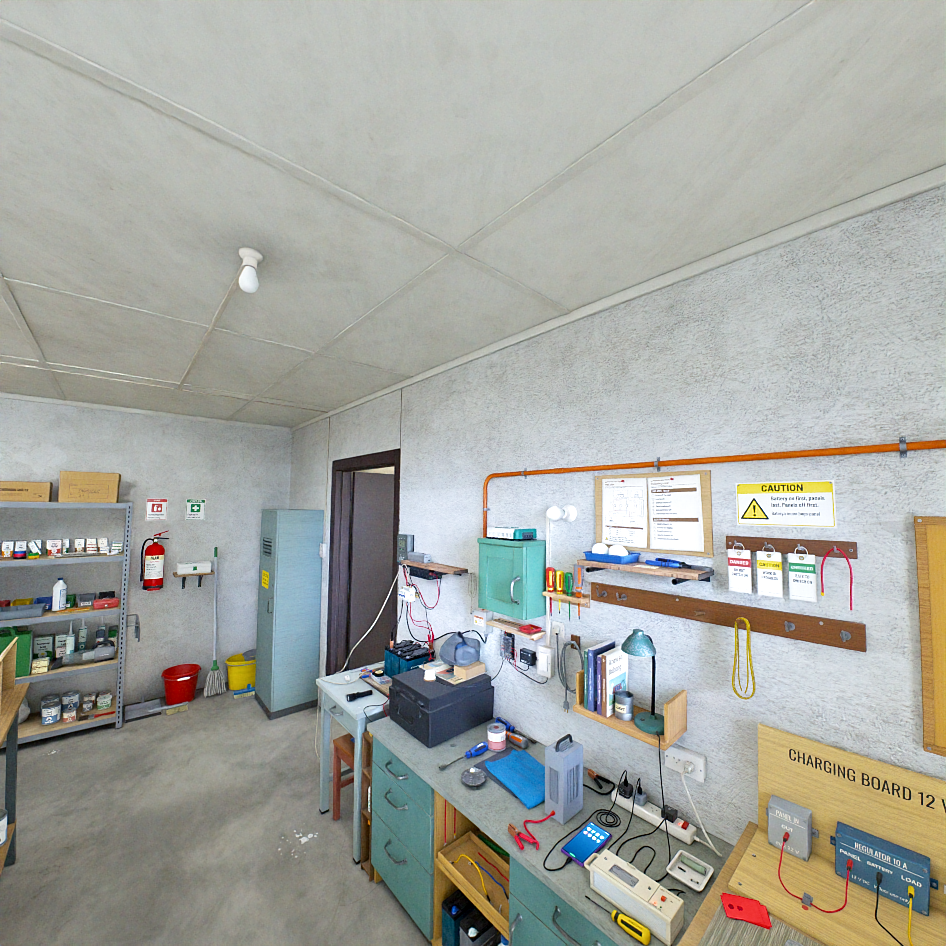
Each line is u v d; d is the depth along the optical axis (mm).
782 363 1165
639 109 821
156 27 662
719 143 895
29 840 1936
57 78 737
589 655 1407
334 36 688
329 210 1130
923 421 939
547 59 727
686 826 1199
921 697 909
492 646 1977
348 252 1326
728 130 861
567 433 1725
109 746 2786
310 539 3545
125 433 3500
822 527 1072
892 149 882
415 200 1093
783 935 803
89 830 2034
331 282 1509
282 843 2027
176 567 3696
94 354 2225
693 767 1234
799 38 671
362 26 673
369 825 1931
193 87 772
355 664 3486
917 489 941
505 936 1227
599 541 1567
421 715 1713
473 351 2189
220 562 3938
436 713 1696
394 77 763
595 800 1369
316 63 734
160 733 2983
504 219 1156
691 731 1285
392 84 776
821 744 1015
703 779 1218
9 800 1806
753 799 1143
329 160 959
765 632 1142
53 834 1988
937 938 762
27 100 777
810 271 1123
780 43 681
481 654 2033
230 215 1144
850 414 1044
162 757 2695
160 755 2716
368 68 745
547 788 1311
